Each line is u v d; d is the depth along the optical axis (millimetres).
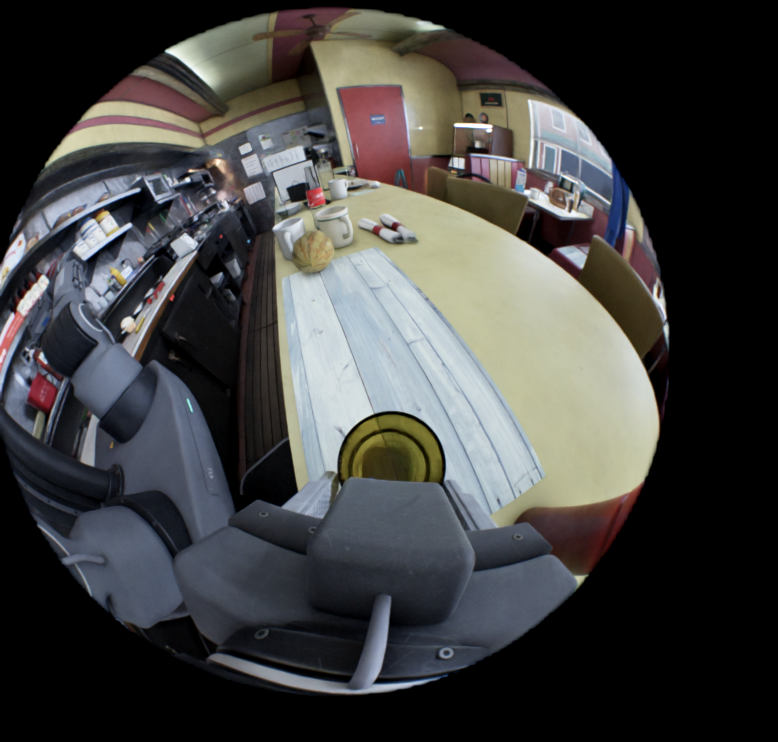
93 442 368
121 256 1127
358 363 274
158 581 72
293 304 391
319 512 97
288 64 1165
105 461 219
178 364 876
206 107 1446
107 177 783
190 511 158
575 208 832
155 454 211
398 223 475
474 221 462
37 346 229
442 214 522
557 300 238
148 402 267
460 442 181
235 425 1299
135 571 60
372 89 1317
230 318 1771
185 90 758
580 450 116
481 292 295
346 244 494
